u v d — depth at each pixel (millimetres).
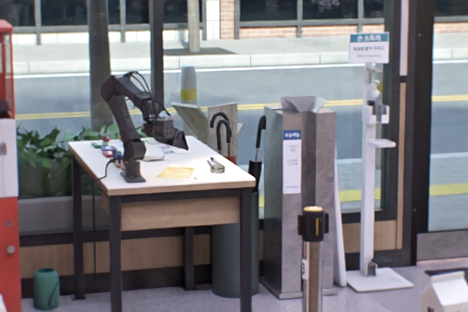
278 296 5819
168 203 4871
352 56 5995
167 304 5751
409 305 5730
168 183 4814
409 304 5745
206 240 6039
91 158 5331
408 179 6282
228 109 6635
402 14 6113
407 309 5670
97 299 5830
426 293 2186
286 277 5821
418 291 5947
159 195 4821
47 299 5653
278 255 5852
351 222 6236
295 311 5644
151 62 5874
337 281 6044
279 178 5774
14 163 5307
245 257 4959
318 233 3627
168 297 5859
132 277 5966
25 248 5796
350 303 5761
